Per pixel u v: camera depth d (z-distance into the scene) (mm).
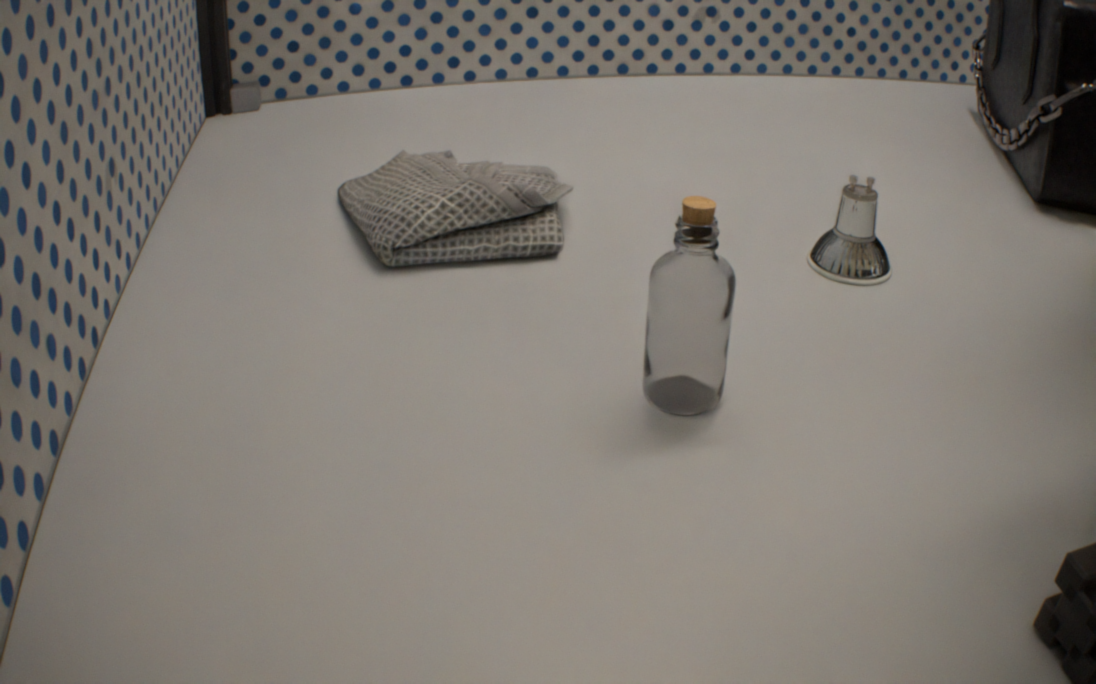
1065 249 612
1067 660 276
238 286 540
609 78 970
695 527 360
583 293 532
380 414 426
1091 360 471
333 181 693
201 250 587
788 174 715
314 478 384
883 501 371
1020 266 581
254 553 342
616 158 737
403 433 413
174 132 717
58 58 406
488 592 329
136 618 306
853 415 427
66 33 416
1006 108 785
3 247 335
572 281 545
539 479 386
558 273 554
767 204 657
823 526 359
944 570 332
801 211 648
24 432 346
